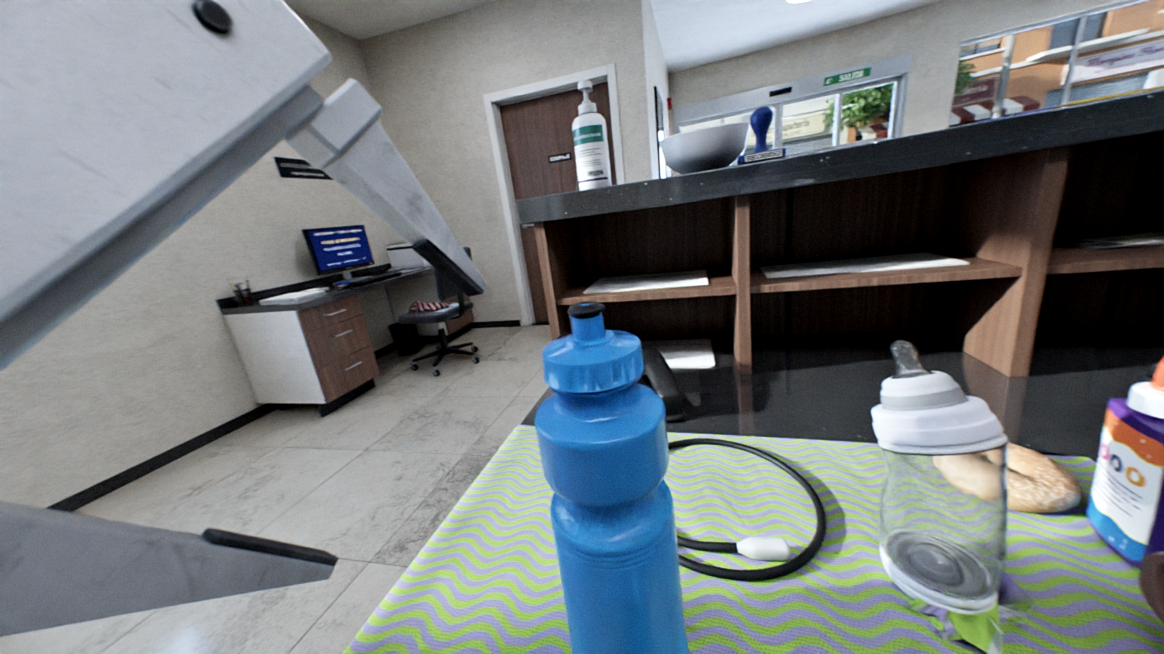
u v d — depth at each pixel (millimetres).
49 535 85
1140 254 517
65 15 81
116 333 2188
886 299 743
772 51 5528
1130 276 655
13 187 74
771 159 606
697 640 281
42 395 1971
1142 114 454
